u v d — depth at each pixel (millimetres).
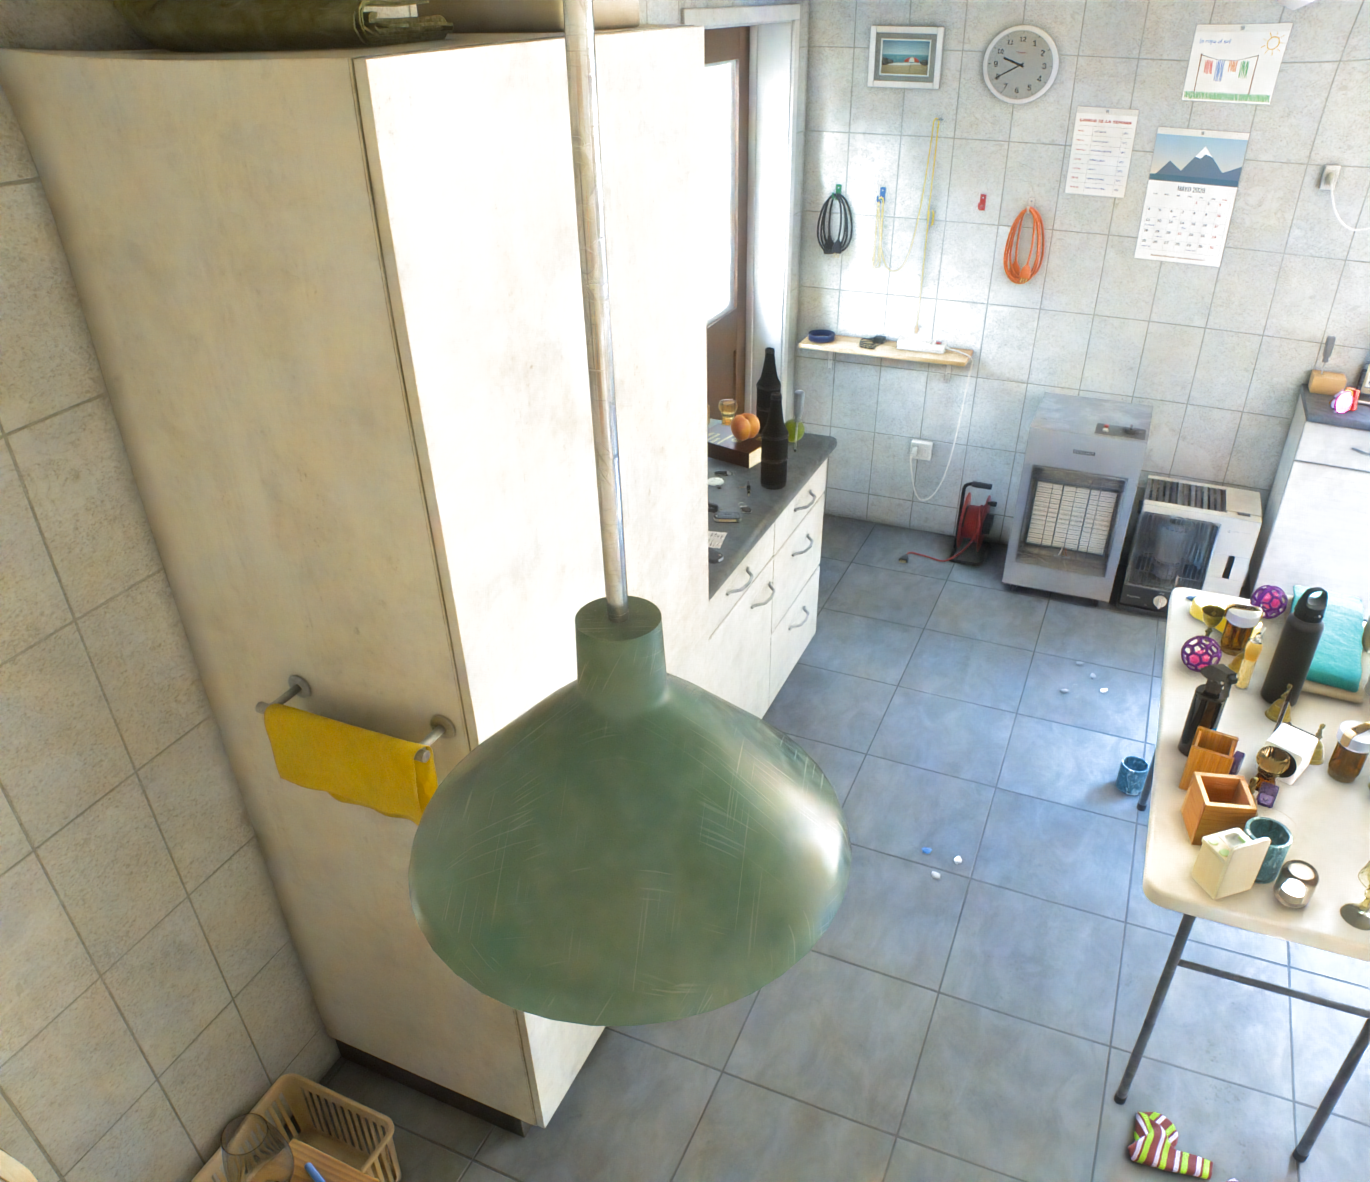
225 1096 2033
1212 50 3290
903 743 3349
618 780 552
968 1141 2201
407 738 1612
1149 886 1859
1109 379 3985
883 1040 2418
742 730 614
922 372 4266
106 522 1521
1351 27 3139
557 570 1661
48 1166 1660
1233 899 1819
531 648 1637
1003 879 2845
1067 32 3432
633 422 1805
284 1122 2234
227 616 1635
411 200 1156
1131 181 3597
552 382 1524
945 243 3966
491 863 564
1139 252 3704
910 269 4070
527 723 603
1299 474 3580
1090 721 3444
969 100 3670
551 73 1350
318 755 1587
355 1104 2070
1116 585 4208
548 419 1536
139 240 1293
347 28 1204
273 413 1357
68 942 1606
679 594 2190
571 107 415
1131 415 3834
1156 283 3740
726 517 2745
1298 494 3616
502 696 1584
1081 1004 2496
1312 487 3584
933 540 4560
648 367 1815
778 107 3759
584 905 539
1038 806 3093
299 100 1093
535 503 1552
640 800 550
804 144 3982
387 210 1125
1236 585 3814
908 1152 2182
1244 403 3830
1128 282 3776
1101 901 2775
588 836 547
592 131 419
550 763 566
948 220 3918
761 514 2794
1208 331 3751
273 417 1361
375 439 1308
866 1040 2418
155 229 1273
